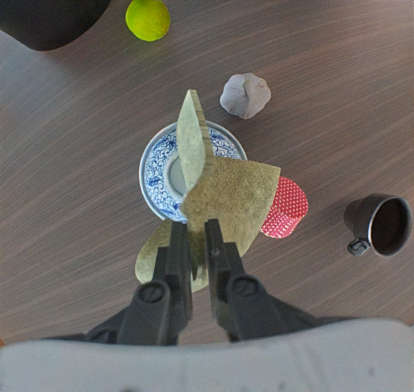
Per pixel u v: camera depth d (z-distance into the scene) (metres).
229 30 0.258
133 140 0.281
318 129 0.272
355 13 0.243
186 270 0.077
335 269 0.296
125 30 0.261
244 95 0.229
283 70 0.263
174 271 0.071
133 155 0.284
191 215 0.095
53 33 0.226
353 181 0.279
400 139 0.267
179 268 0.073
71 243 0.303
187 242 0.097
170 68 0.268
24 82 0.273
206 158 0.094
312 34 0.253
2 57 0.267
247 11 0.252
